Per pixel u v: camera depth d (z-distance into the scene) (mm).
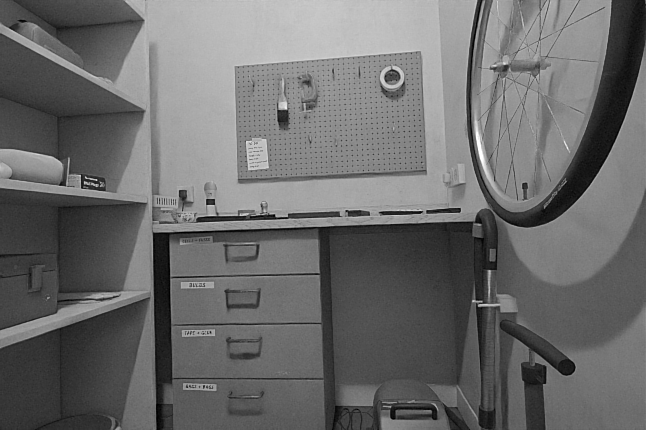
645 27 466
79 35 1400
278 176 1844
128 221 1356
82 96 1198
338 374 1806
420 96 1786
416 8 1826
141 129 1363
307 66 1847
